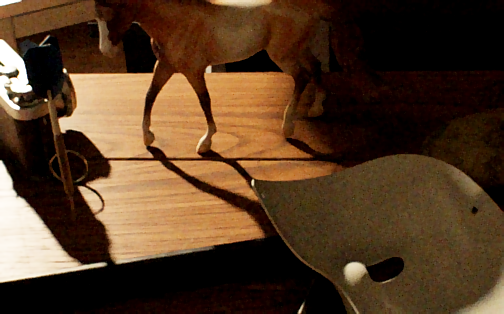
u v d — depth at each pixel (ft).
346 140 2.318
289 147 2.304
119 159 2.308
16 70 2.212
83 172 2.255
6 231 2.055
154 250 1.963
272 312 1.770
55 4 3.048
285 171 2.206
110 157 2.313
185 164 2.260
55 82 1.815
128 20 2.036
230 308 1.787
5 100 2.150
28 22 3.038
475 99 2.466
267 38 2.145
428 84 2.557
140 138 2.386
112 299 1.814
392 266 1.870
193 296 1.825
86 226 2.054
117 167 2.266
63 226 2.059
